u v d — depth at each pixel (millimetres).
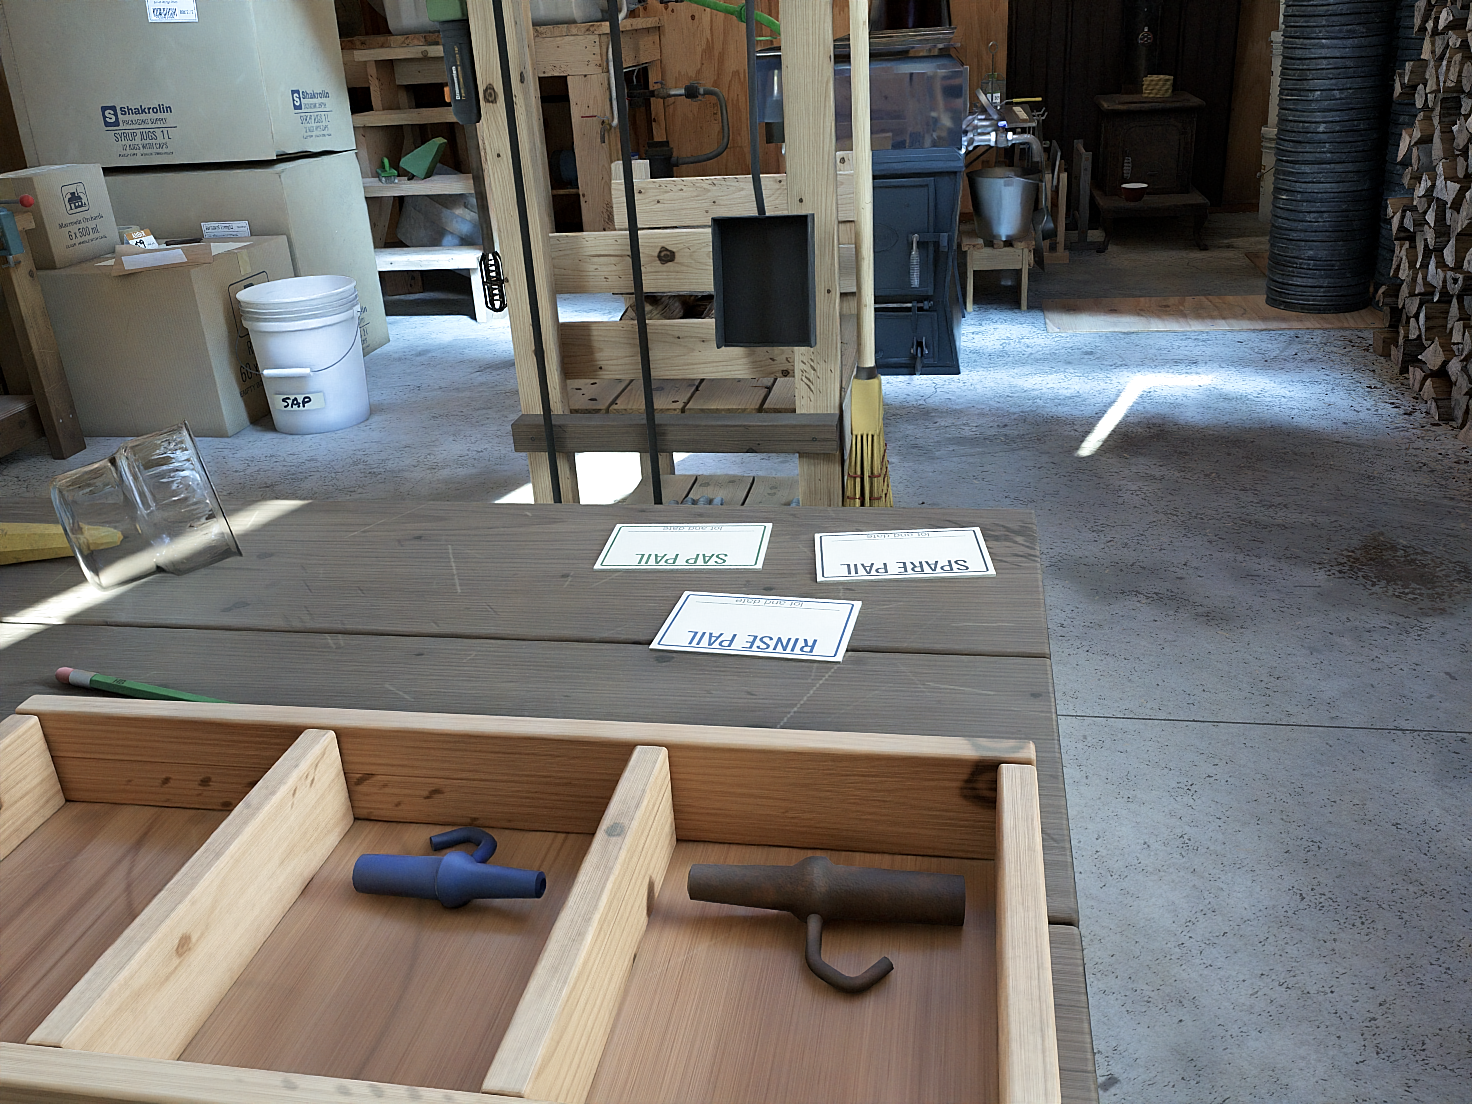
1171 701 1841
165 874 429
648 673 556
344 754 439
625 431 1788
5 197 3228
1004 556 646
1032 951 314
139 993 333
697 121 5807
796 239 1623
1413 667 1887
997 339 3763
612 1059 342
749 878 381
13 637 630
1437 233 2907
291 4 3573
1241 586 2168
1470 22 2758
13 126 3974
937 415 3133
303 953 388
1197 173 5401
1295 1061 1224
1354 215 3654
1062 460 2787
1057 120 5417
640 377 1845
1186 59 5229
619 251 1773
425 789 439
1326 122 3570
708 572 650
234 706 451
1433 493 2489
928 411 3167
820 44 1576
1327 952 1356
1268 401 3074
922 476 2750
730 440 1764
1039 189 4627
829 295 1704
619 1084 333
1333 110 3551
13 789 445
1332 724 1760
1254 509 2470
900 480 2735
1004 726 498
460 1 1625
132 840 449
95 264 3314
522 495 2795
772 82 3523
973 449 2889
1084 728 1789
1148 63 5066
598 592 636
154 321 3227
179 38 3446
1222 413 3013
